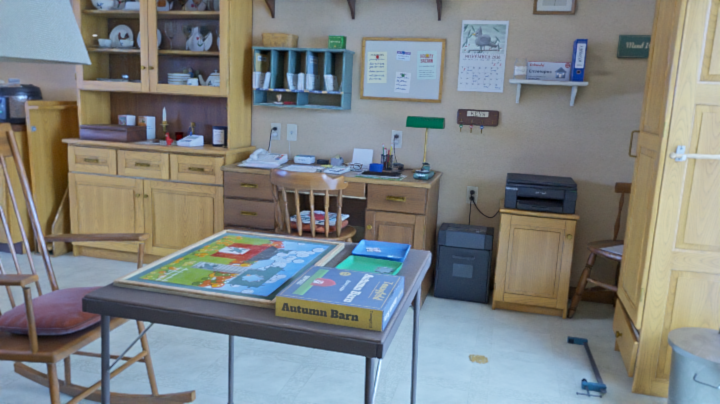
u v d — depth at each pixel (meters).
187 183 3.724
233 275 1.566
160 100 4.140
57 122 4.112
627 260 2.723
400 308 1.424
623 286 2.795
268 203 3.451
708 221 2.308
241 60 3.771
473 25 3.530
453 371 2.620
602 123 3.442
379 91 3.741
